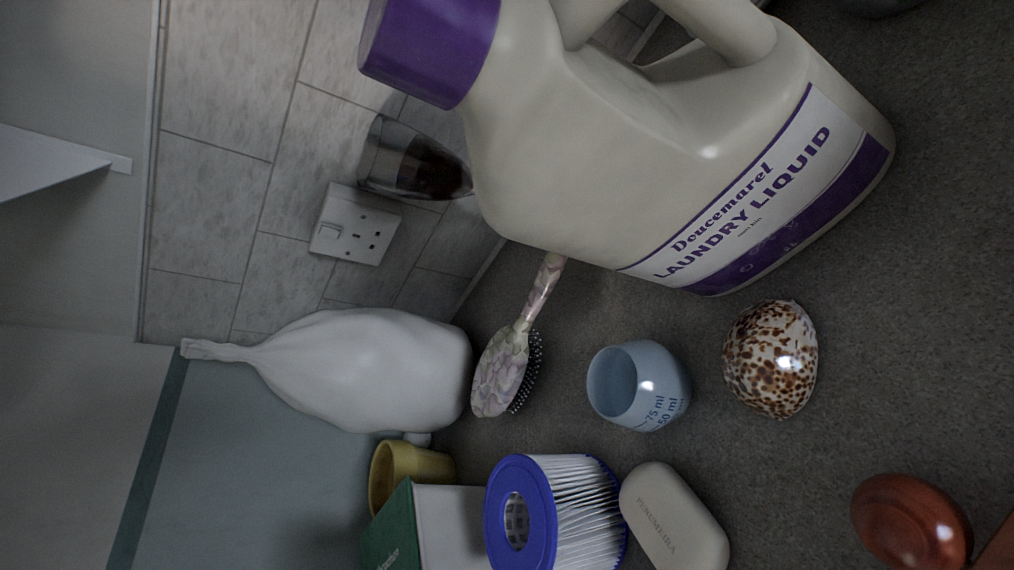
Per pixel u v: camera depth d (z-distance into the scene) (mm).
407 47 169
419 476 588
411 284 677
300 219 549
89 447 532
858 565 247
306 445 661
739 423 317
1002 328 220
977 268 231
